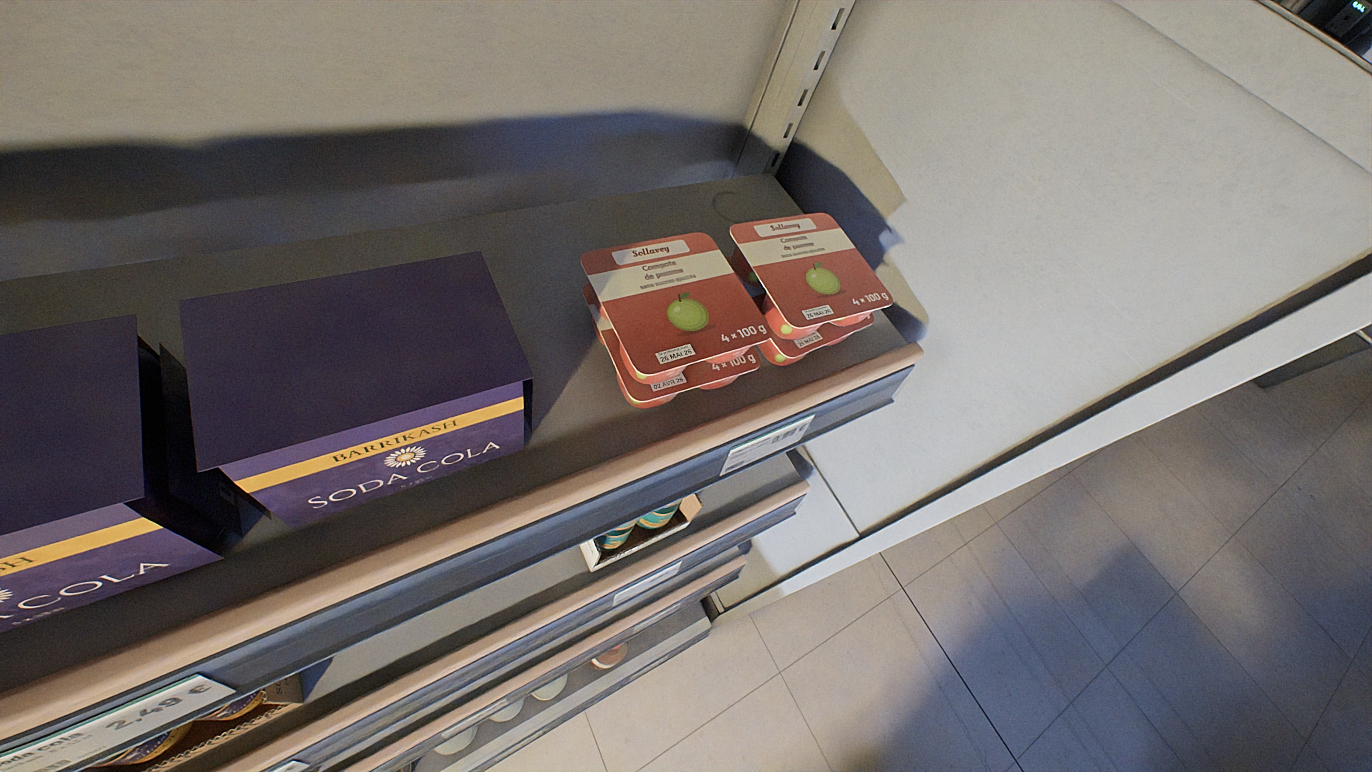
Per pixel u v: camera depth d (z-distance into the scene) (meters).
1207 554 2.447
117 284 0.471
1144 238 0.480
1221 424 2.994
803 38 0.674
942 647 1.899
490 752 1.313
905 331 0.734
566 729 1.497
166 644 0.339
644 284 0.513
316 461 0.346
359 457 0.365
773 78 0.737
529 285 0.584
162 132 0.486
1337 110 0.368
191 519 0.348
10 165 0.456
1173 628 2.185
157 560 0.345
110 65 0.435
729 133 0.824
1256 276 0.427
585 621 0.830
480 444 0.434
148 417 0.343
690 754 1.538
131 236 0.544
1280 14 0.382
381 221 0.661
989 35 0.541
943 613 1.970
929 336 0.702
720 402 0.563
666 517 0.790
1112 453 2.656
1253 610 2.337
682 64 0.683
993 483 0.660
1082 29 0.477
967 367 0.667
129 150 0.486
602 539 0.758
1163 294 0.479
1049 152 0.524
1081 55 0.483
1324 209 0.389
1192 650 2.151
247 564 0.383
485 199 0.709
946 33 0.576
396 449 0.379
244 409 0.328
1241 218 0.426
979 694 1.841
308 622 0.388
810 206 0.822
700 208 0.728
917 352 0.660
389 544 0.402
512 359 0.394
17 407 0.300
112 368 0.323
